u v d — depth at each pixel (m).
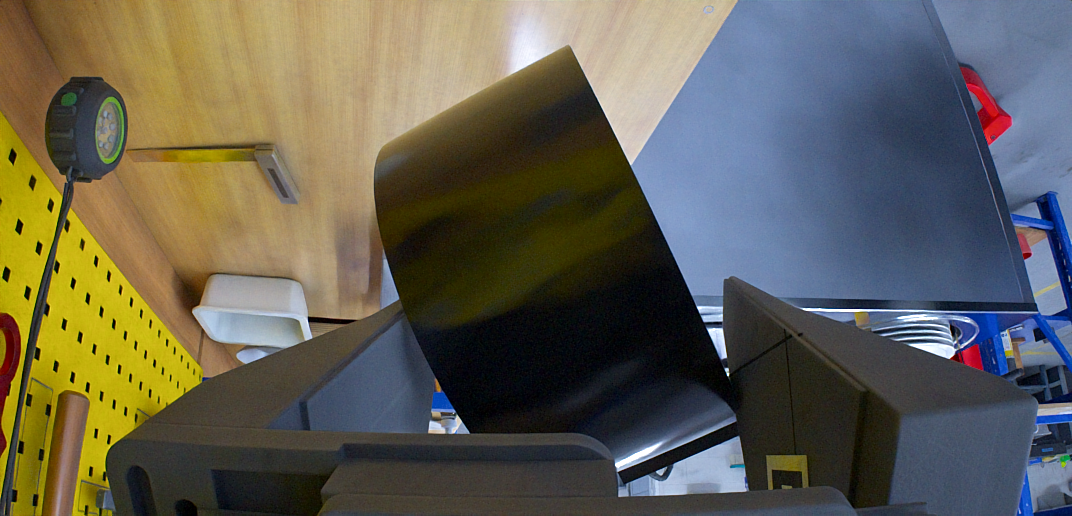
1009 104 1.979
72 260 0.545
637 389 0.124
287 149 0.649
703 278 1.021
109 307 0.639
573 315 0.120
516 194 0.123
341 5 0.475
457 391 0.125
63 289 0.530
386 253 0.129
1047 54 1.732
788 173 1.118
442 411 1.135
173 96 0.561
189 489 0.073
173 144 0.630
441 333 0.124
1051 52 1.721
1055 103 1.951
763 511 0.056
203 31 0.489
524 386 0.124
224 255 0.874
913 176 1.156
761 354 0.120
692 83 1.168
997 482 0.072
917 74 1.265
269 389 0.089
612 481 0.065
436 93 0.577
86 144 0.421
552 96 0.129
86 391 0.623
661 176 1.083
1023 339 2.551
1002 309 1.067
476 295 0.122
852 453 0.082
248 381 0.092
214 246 0.847
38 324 0.388
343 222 0.795
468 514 0.058
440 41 0.517
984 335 1.190
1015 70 1.817
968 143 1.212
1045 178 2.412
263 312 0.904
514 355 0.122
